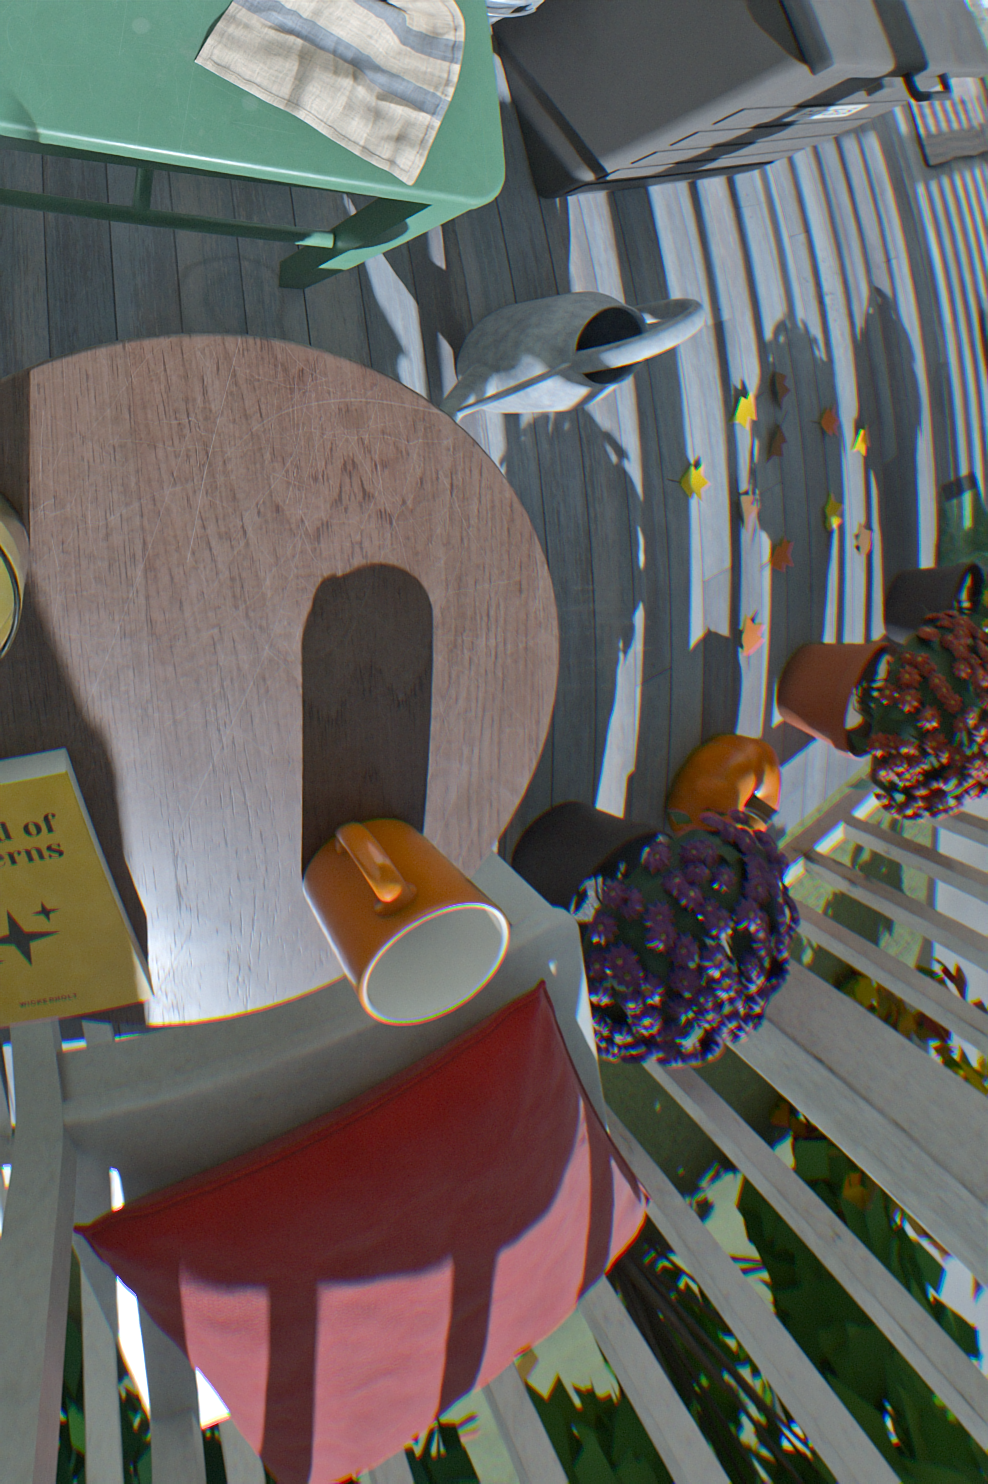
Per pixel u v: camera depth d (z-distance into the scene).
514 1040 0.173
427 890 0.183
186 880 0.235
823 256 1.014
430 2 0.471
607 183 0.902
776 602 0.743
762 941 0.252
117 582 0.302
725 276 0.966
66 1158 0.141
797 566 0.769
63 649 0.285
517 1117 0.132
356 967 0.159
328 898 0.208
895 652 0.559
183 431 0.335
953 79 1.340
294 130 0.457
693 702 0.674
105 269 0.854
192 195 0.905
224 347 0.355
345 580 0.313
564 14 0.894
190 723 0.275
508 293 0.908
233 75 0.464
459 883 0.186
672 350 0.903
